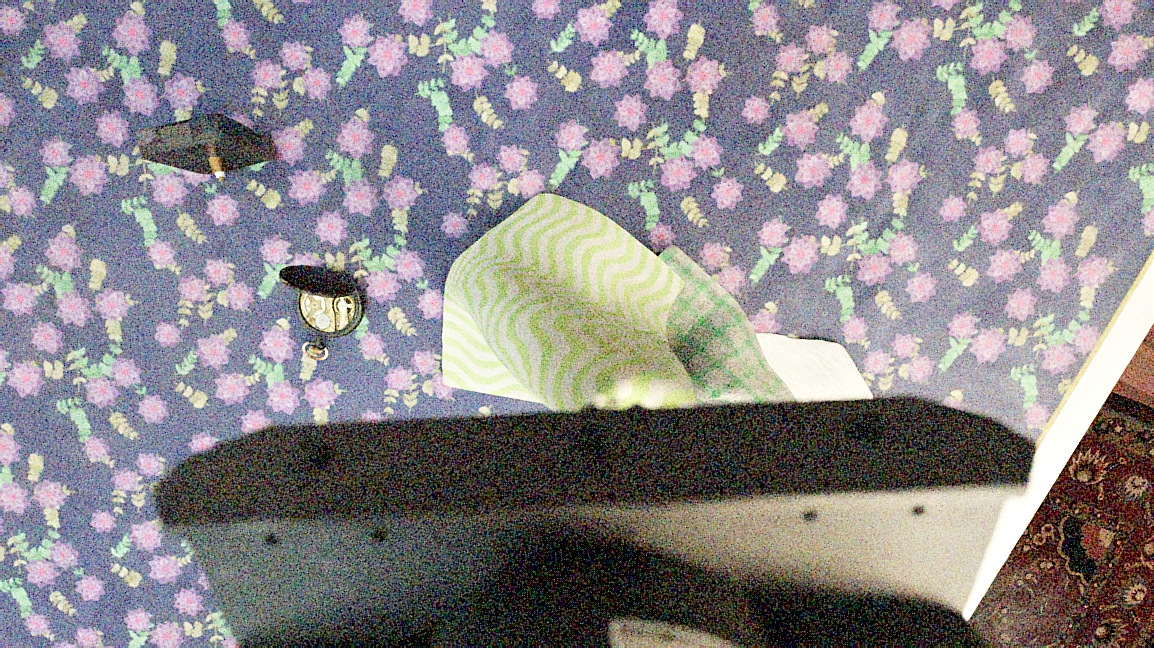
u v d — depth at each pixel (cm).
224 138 29.2
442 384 36.9
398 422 7.2
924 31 33.7
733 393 32.1
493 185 34.9
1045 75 34.2
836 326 36.6
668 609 6.0
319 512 5.5
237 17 33.1
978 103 34.5
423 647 7.6
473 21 33.3
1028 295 36.4
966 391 37.4
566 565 6.5
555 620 5.8
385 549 6.8
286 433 7.0
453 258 35.6
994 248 35.9
